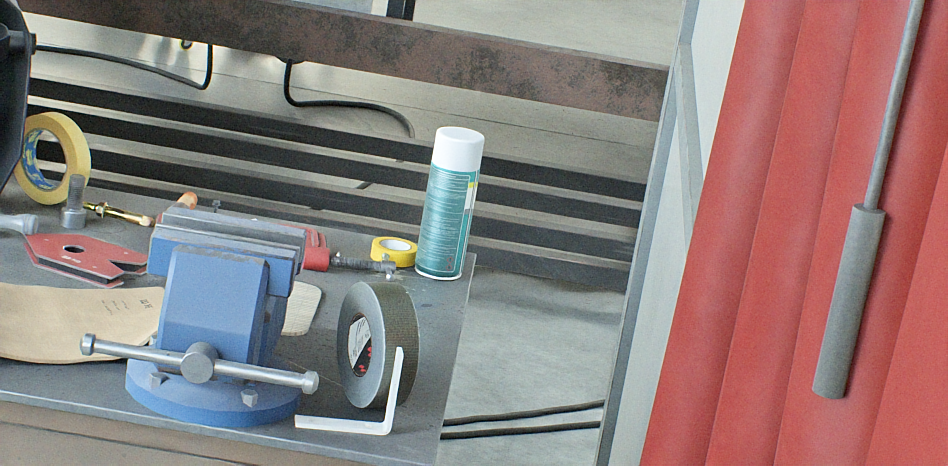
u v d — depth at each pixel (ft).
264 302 8.037
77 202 9.772
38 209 9.950
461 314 9.579
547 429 16.171
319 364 8.839
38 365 8.415
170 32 18.954
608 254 19.232
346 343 8.593
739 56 7.039
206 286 7.956
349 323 8.569
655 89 18.846
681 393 7.319
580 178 20.825
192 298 7.950
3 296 8.851
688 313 7.265
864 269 5.832
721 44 9.416
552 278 18.566
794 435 6.089
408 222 19.256
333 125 20.950
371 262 9.802
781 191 6.520
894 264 5.833
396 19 18.978
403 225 18.662
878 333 5.888
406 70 18.927
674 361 7.326
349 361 8.564
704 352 7.246
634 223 20.098
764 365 6.633
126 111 20.899
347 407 8.500
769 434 6.669
